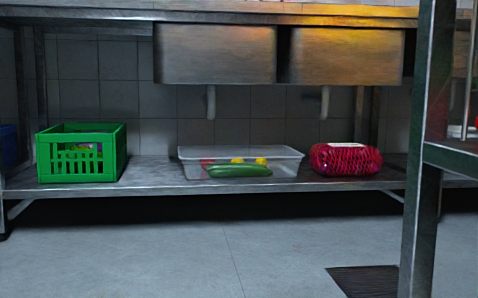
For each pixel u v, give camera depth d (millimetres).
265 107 2358
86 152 1677
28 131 2153
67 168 1753
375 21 1684
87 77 2206
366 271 1402
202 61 1671
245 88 2327
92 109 2233
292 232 1747
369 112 2446
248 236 1698
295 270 1403
